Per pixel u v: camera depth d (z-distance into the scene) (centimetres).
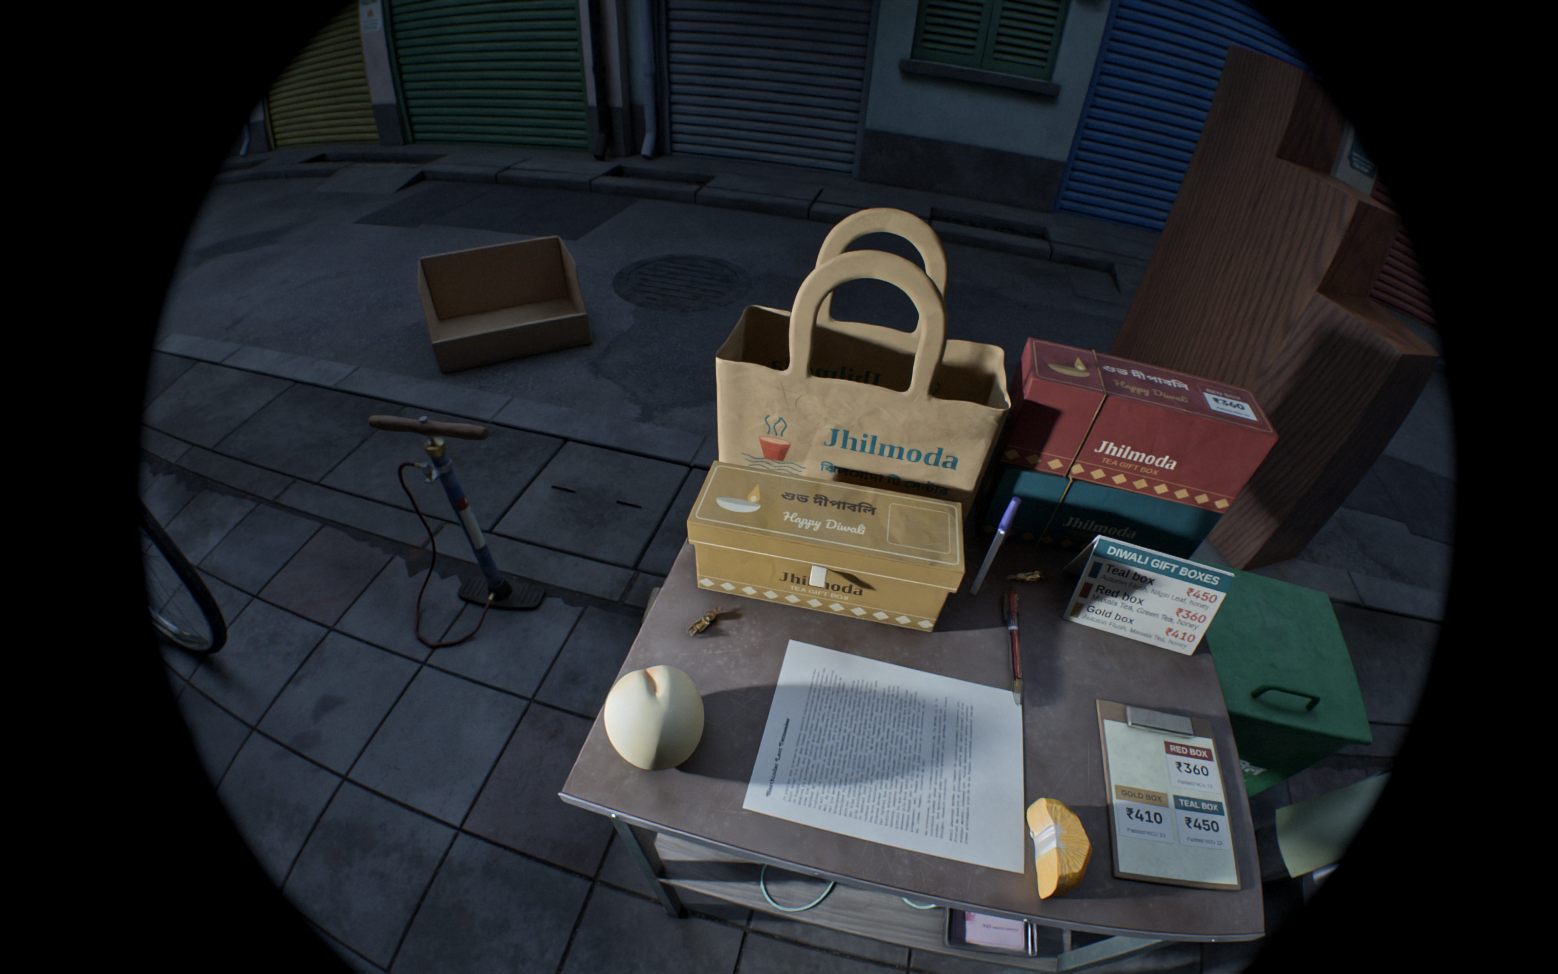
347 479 171.0
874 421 60.8
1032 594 65.0
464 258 235.9
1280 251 142.4
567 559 155.7
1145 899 41.8
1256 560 166.1
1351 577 170.3
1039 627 61.7
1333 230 125.7
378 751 112.5
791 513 56.2
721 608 60.6
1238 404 57.2
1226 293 162.0
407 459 179.9
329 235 324.0
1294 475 147.6
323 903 88.1
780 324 70.0
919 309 51.7
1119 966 92.8
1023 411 59.6
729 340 63.7
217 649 113.7
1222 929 39.4
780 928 97.1
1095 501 64.3
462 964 86.4
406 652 130.6
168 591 131.7
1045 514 67.0
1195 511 62.4
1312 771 121.3
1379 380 120.6
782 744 50.4
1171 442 57.1
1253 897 41.1
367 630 133.5
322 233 326.8
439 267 233.0
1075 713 54.3
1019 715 53.8
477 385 212.6
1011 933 69.9
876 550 53.4
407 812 104.5
